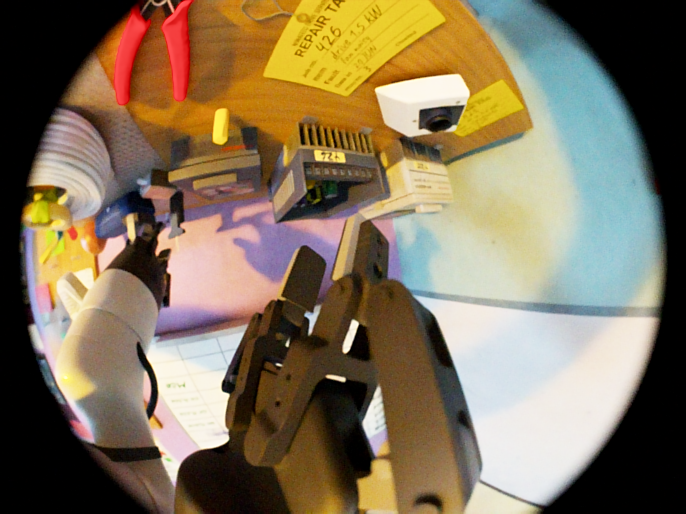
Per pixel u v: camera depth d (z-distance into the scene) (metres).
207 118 0.132
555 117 0.150
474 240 0.420
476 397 0.416
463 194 0.422
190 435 0.283
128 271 0.091
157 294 0.120
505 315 0.355
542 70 0.114
